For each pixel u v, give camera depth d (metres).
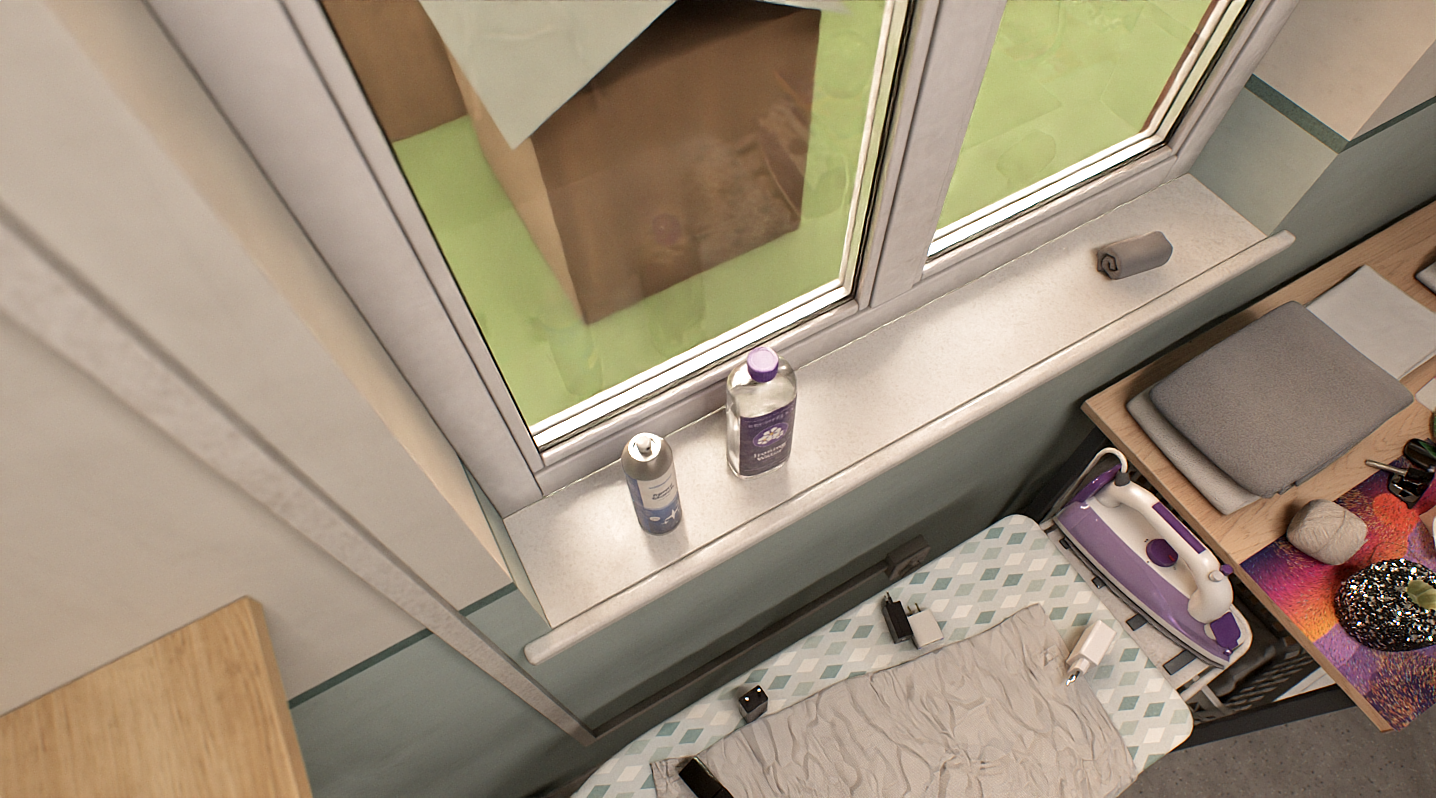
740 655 1.533
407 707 0.888
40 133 0.278
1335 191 1.189
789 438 0.958
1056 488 1.566
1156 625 1.102
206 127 0.400
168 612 0.529
